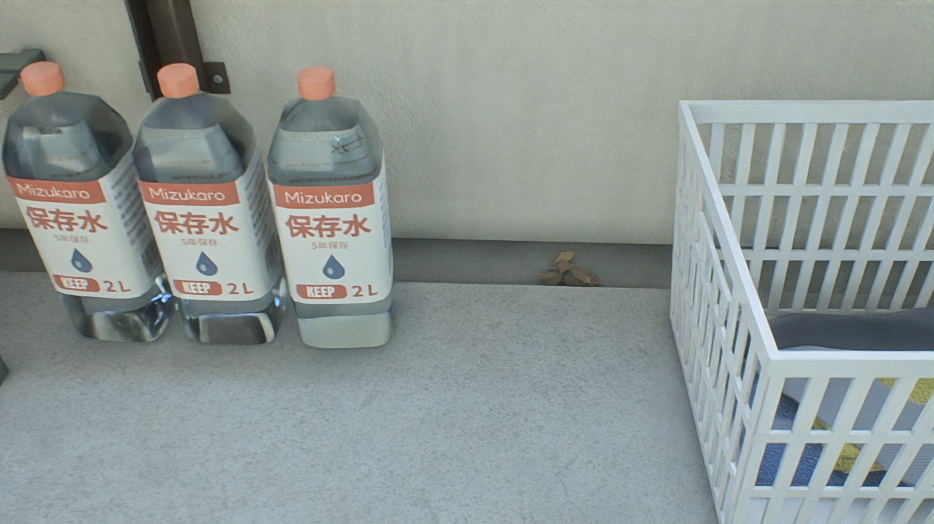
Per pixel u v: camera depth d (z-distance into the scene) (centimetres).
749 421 61.5
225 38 93.4
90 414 84.7
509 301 96.7
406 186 105.2
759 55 91.4
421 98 97.0
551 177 103.2
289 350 91.2
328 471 79.2
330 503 76.6
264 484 78.2
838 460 75.5
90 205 79.5
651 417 83.7
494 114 97.9
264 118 99.8
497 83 95.3
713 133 81.0
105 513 76.0
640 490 77.3
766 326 56.7
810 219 105.3
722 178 102.0
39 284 99.8
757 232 87.5
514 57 93.1
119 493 77.6
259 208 83.4
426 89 96.2
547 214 106.9
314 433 82.6
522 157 101.5
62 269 85.6
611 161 101.3
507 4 89.2
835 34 89.4
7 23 93.5
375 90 96.7
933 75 91.9
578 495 76.9
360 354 90.6
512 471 79.0
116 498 77.2
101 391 87.0
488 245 109.2
